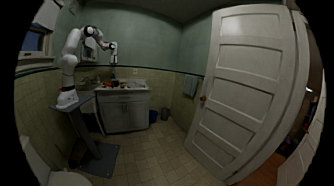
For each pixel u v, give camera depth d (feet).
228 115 2.053
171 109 6.789
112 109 3.189
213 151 2.455
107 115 3.132
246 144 1.501
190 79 4.325
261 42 0.996
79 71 2.725
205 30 3.248
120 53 3.717
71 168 0.982
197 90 4.194
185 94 5.113
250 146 1.372
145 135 4.292
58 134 1.158
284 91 0.717
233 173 1.660
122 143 3.348
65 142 1.421
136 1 2.464
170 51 5.181
